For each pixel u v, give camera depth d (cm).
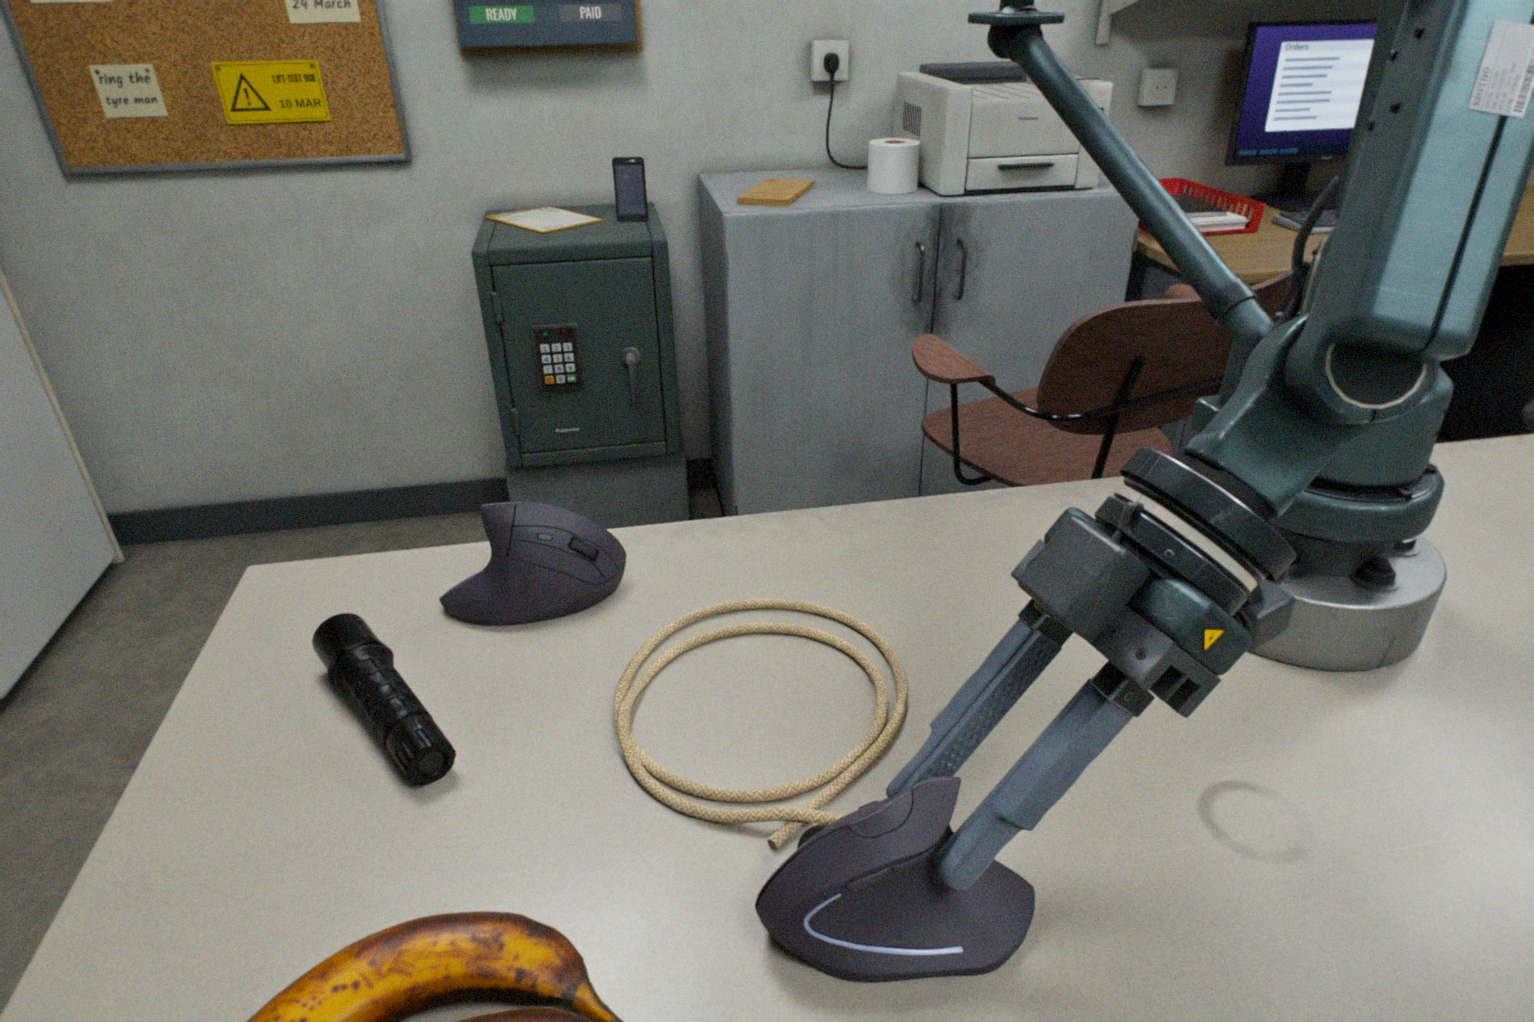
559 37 200.2
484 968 36.0
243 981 38.4
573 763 48.8
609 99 215.3
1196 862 42.9
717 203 196.9
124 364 224.3
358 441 244.1
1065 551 35.5
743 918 40.7
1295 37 221.5
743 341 202.2
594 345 204.0
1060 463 177.3
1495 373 271.7
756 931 40.1
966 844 36.6
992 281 205.9
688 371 251.3
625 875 42.7
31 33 188.8
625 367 207.7
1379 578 53.3
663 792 46.2
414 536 247.4
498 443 251.4
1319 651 53.8
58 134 198.0
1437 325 28.8
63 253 210.4
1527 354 261.7
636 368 208.3
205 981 38.4
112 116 198.0
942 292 205.0
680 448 219.8
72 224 207.9
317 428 240.4
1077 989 37.6
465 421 246.7
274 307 224.1
